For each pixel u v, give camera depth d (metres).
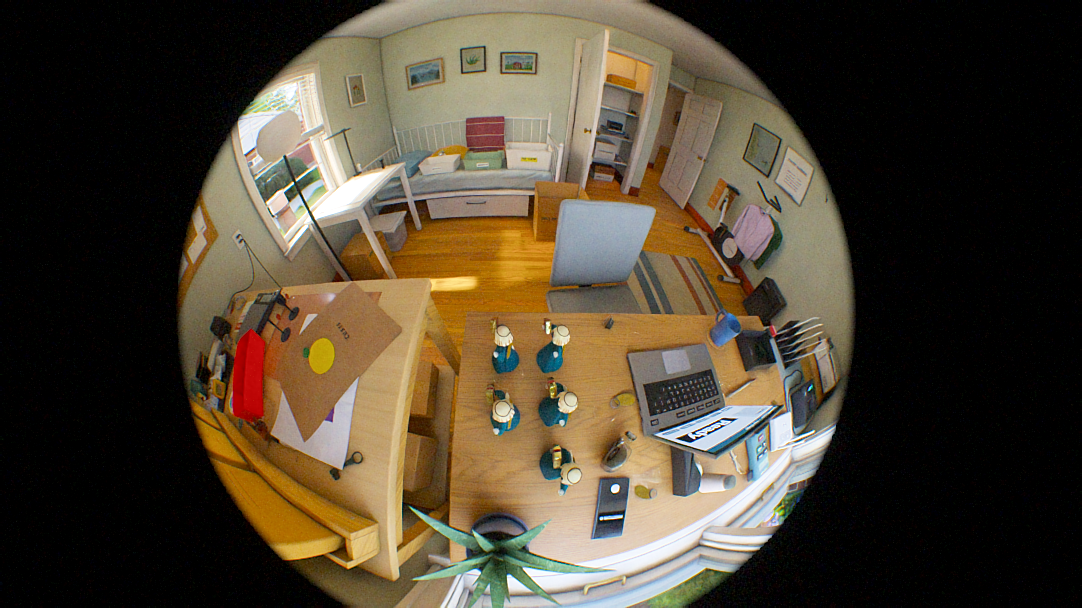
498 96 1.711
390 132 1.880
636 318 0.608
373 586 0.108
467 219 2.158
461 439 0.425
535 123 2.009
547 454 0.395
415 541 0.285
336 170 1.265
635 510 0.318
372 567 0.147
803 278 0.813
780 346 0.530
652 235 2.132
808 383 0.332
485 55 1.225
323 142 0.997
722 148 1.519
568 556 0.266
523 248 1.887
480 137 2.088
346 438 0.298
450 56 1.195
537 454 0.410
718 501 0.271
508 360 0.481
